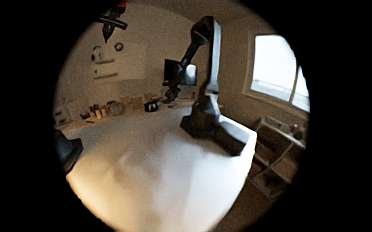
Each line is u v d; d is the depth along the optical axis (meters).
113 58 0.456
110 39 0.329
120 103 0.406
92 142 0.126
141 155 0.144
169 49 0.782
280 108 0.340
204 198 0.072
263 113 0.546
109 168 0.089
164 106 0.634
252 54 0.487
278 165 0.222
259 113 0.595
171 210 0.055
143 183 0.088
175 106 0.654
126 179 0.085
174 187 0.091
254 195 0.280
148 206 0.054
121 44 0.416
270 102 0.436
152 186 0.087
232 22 0.382
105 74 0.461
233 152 0.153
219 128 0.193
